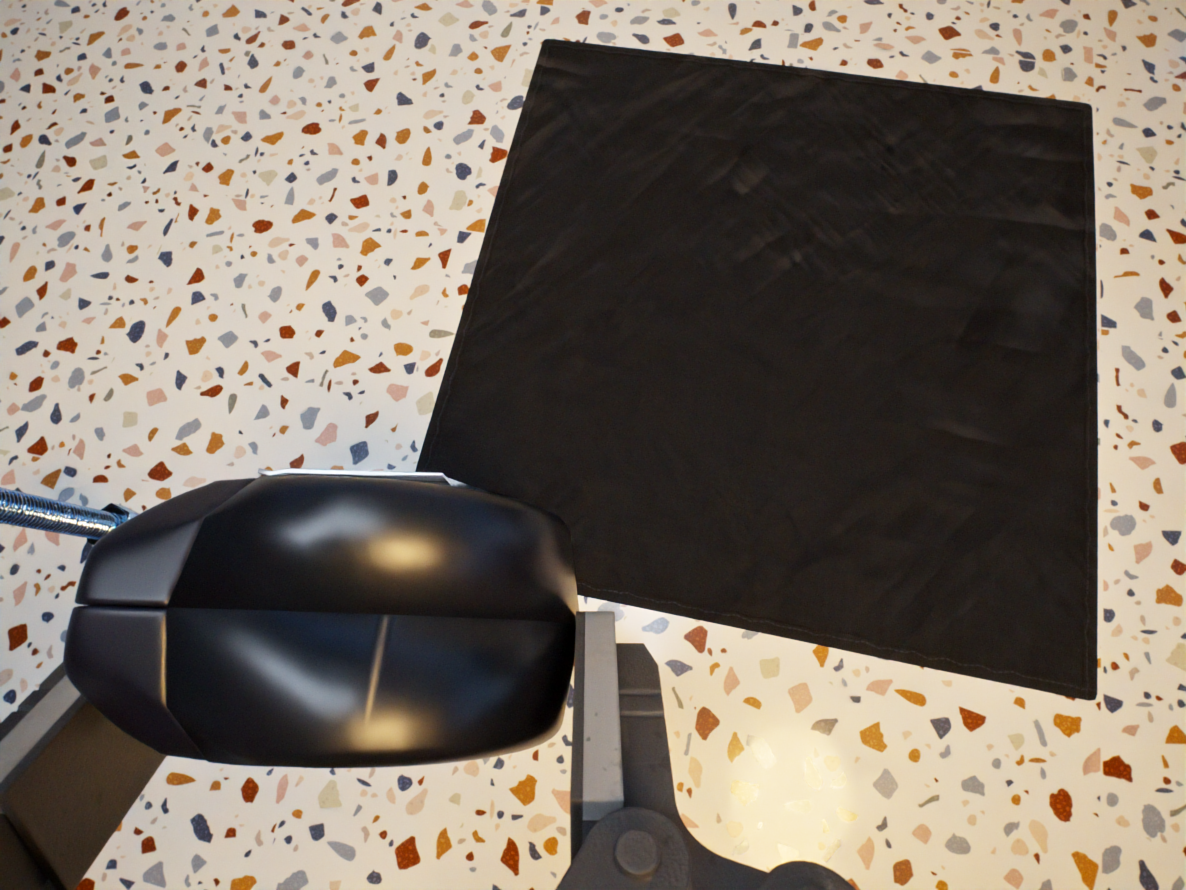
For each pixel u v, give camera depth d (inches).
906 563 12.48
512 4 17.25
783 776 11.57
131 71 17.38
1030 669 11.80
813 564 12.57
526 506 4.04
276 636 3.18
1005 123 15.24
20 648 13.02
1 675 12.88
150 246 15.67
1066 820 11.11
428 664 3.31
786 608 12.37
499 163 15.76
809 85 15.87
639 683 3.80
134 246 15.70
